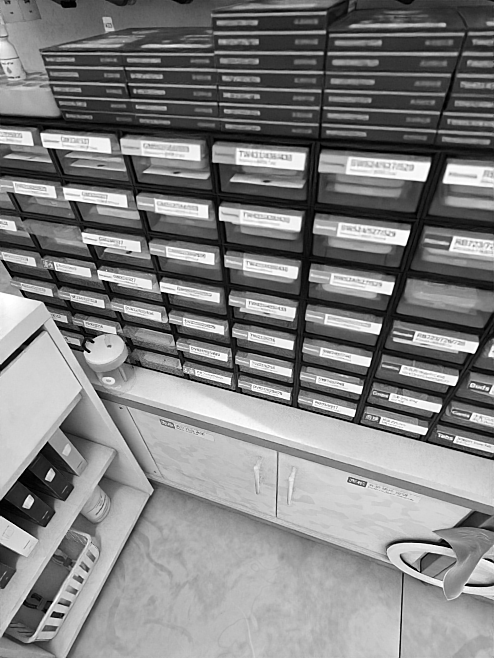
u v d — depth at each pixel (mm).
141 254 577
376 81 319
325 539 961
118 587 955
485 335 449
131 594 943
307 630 877
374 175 350
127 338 727
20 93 441
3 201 604
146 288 626
